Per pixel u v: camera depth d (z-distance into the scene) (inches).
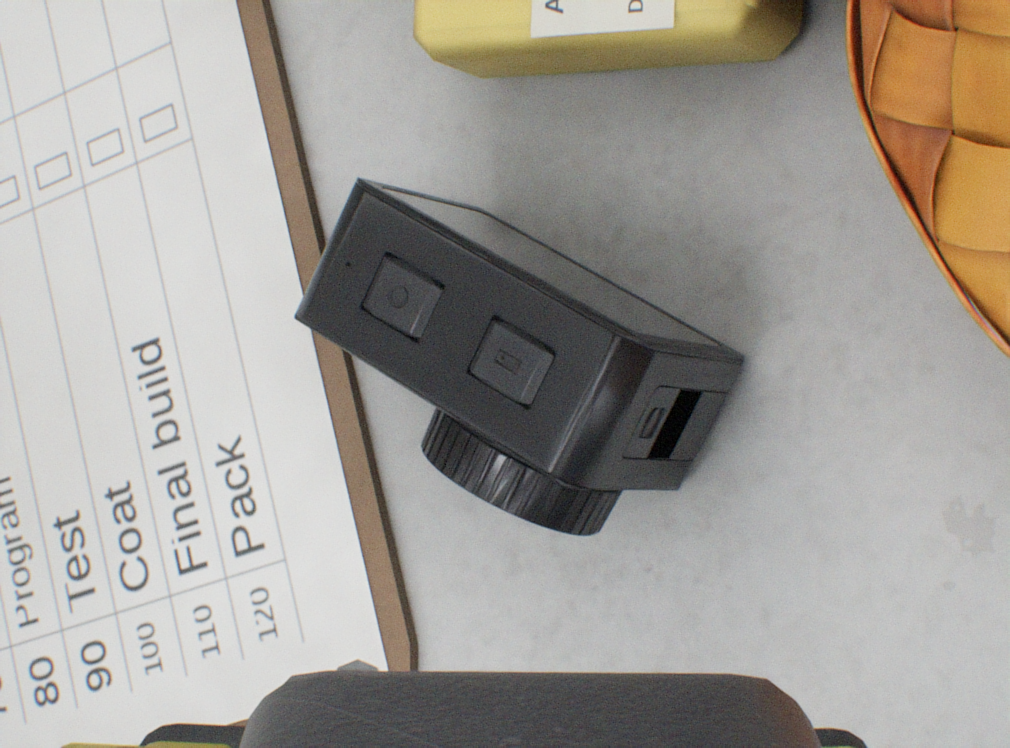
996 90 11.67
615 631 16.35
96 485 18.78
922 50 12.03
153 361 18.52
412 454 17.33
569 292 14.77
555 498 14.67
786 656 15.65
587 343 14.28
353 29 17.81
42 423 19.12
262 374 17.94
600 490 14.90
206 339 18.25
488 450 14.63
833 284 15.60
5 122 19.50
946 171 12.17
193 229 18.37
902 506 15.26
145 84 18.71
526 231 16.90
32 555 19.11
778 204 15.84
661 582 16.17
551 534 16.66
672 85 16.32
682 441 15.45
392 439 17.43
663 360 14.45
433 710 3.10
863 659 15.35
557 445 14.37
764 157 15.91
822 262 15.65
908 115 12.25
